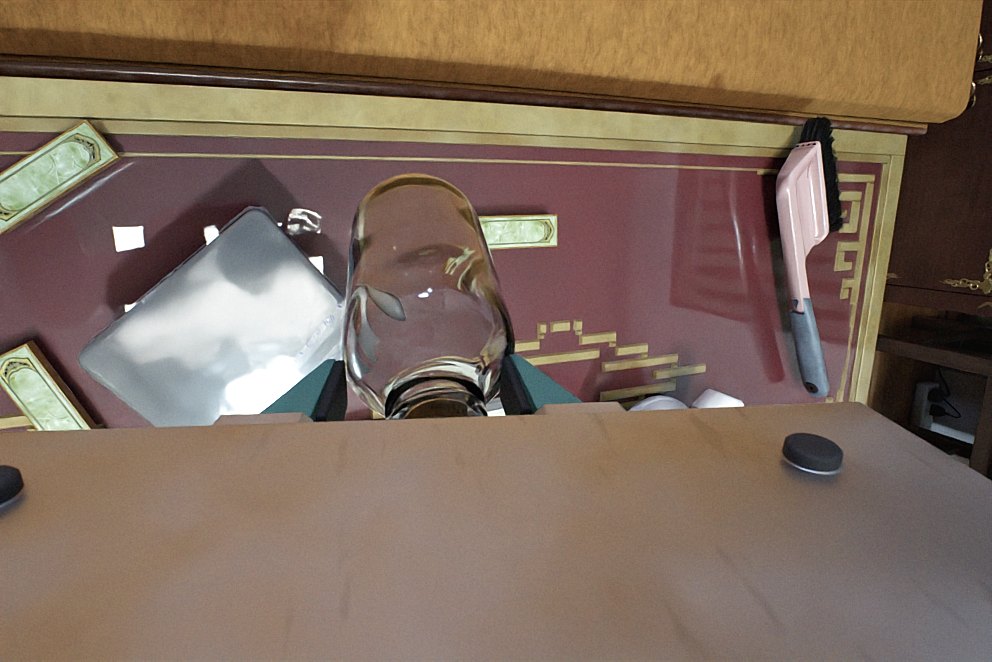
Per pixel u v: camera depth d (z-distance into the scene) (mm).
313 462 60
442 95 632
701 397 481
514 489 56
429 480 57
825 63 730
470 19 550
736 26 665
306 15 497
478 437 66
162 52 483
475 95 644
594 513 52
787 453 62
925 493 56
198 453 61
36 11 430
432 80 585
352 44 522
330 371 110
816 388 578
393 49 537
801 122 834
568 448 64
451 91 632
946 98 837
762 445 65
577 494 55
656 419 71
